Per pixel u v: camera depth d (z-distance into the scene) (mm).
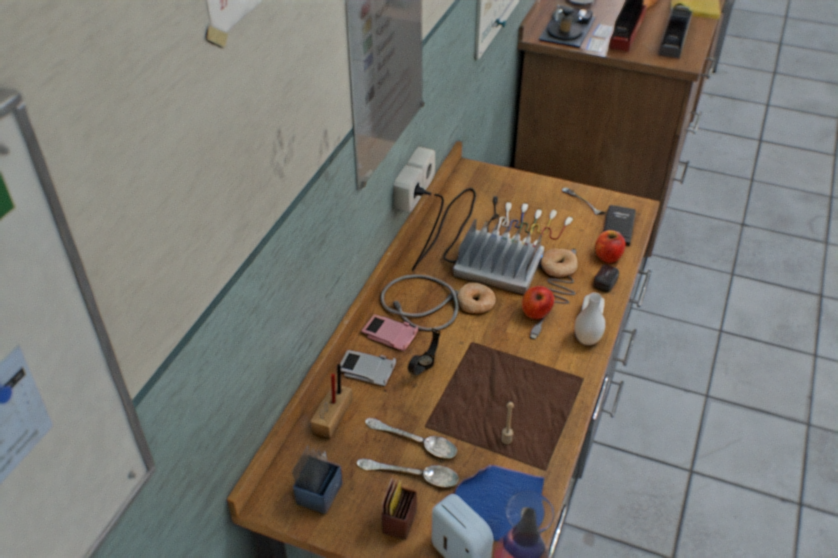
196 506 1461
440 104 2149
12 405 947
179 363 1287
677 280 3127
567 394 1794
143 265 1136
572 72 2745
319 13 1418
